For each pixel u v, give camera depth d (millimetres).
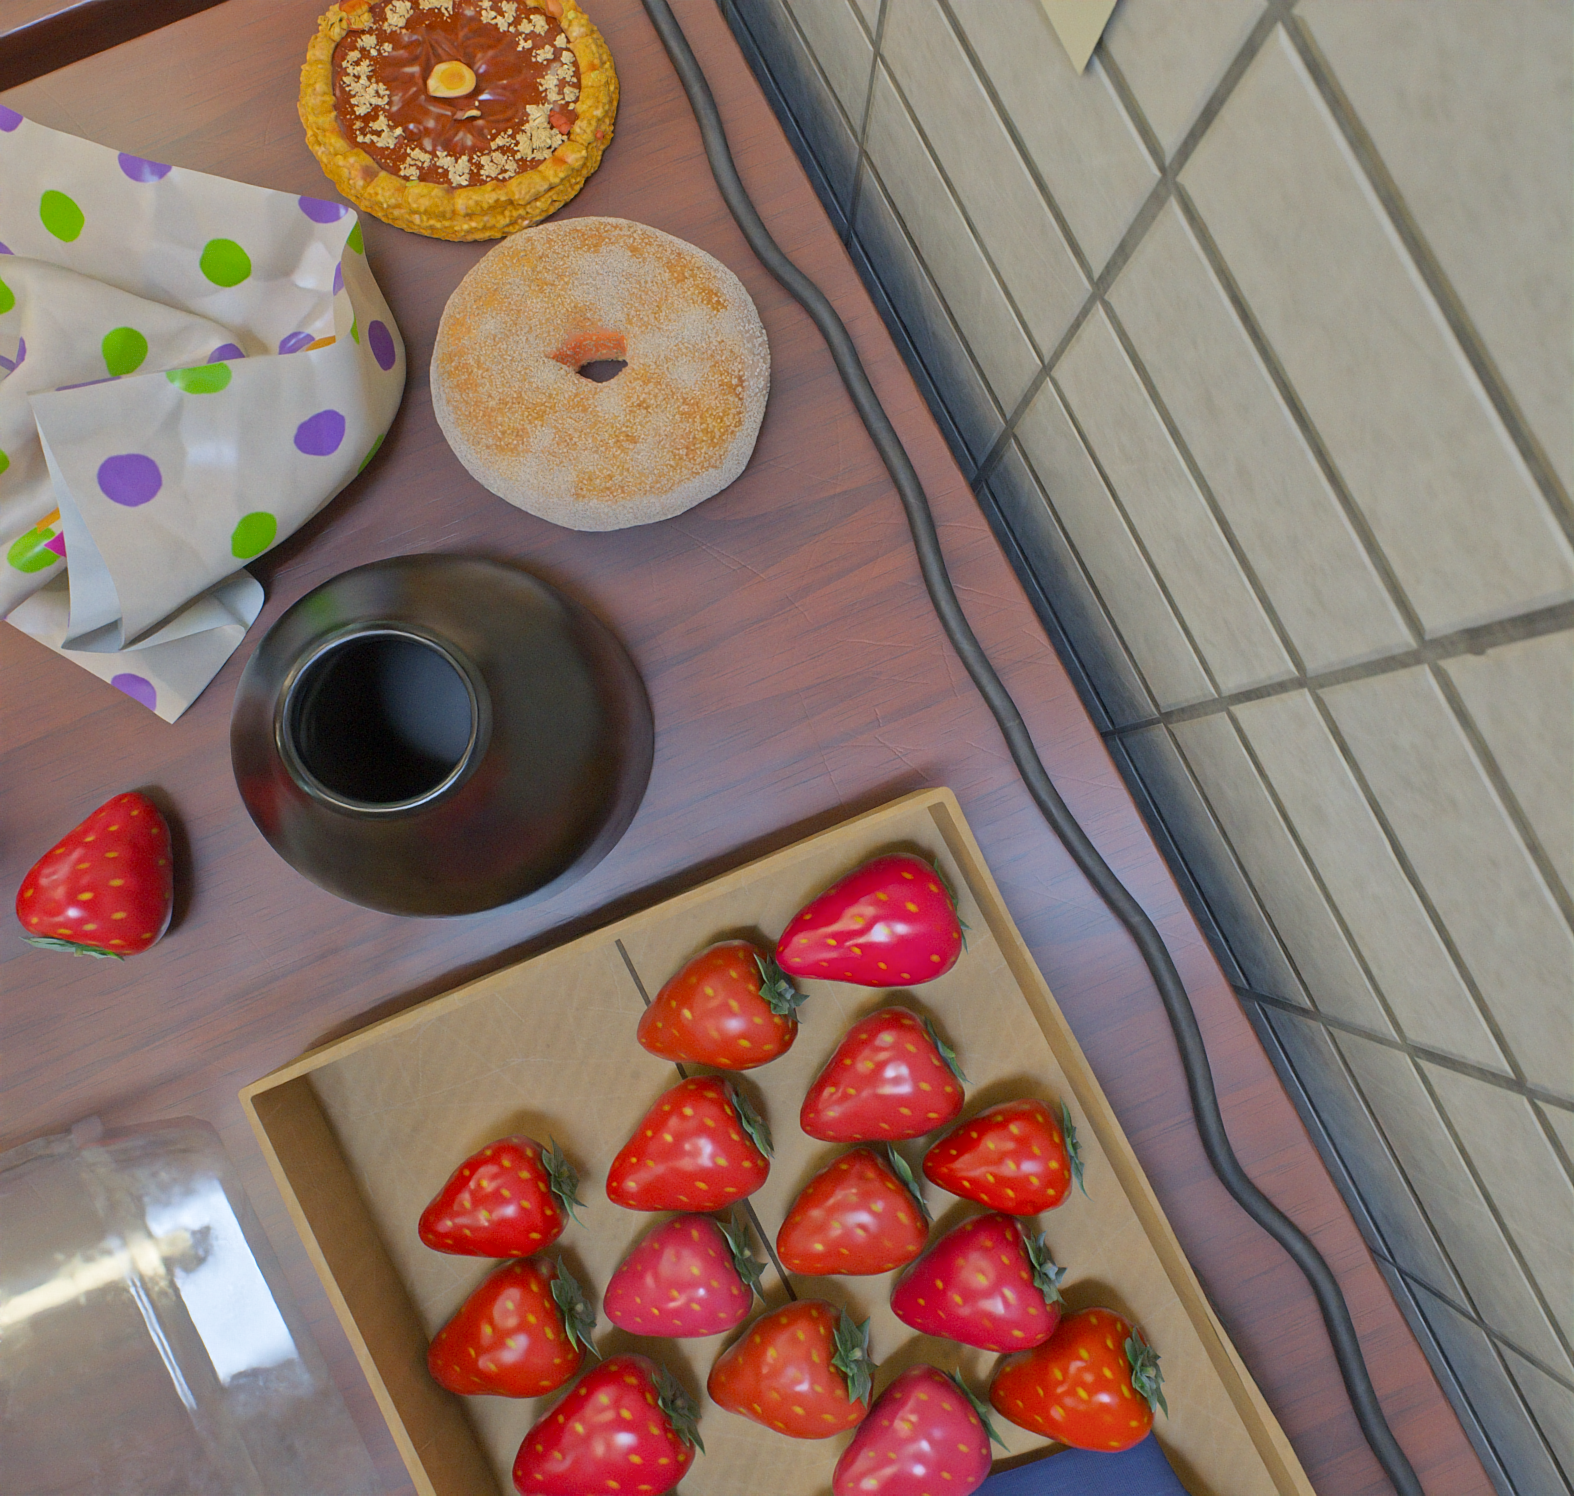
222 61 383
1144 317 271
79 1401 357
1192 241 239
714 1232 331
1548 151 154
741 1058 328
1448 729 236
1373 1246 432
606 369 377
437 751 362
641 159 381
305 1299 359
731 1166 323
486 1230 322
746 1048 326
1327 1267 356
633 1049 356
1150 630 355
